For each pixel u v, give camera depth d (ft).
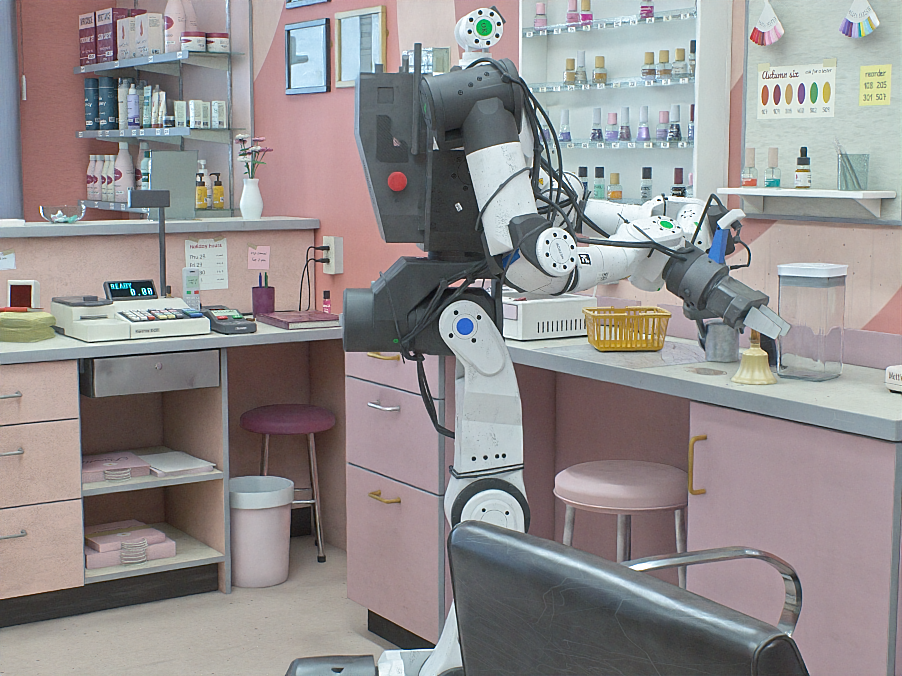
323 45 15.032
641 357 9.620
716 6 10.009
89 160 20.170
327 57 15.015
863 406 7.776
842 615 7.806
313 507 15.440
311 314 14.496
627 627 4.395
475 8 12.757
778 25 9.469
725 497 8.512
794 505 8.049
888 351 9.054
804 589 8.029
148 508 14.880
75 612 13.171
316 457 15.720
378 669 8.679
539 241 7.438
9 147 19.231
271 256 15.329
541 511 11.785
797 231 9.733
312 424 14.624
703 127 10.064
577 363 9.557
